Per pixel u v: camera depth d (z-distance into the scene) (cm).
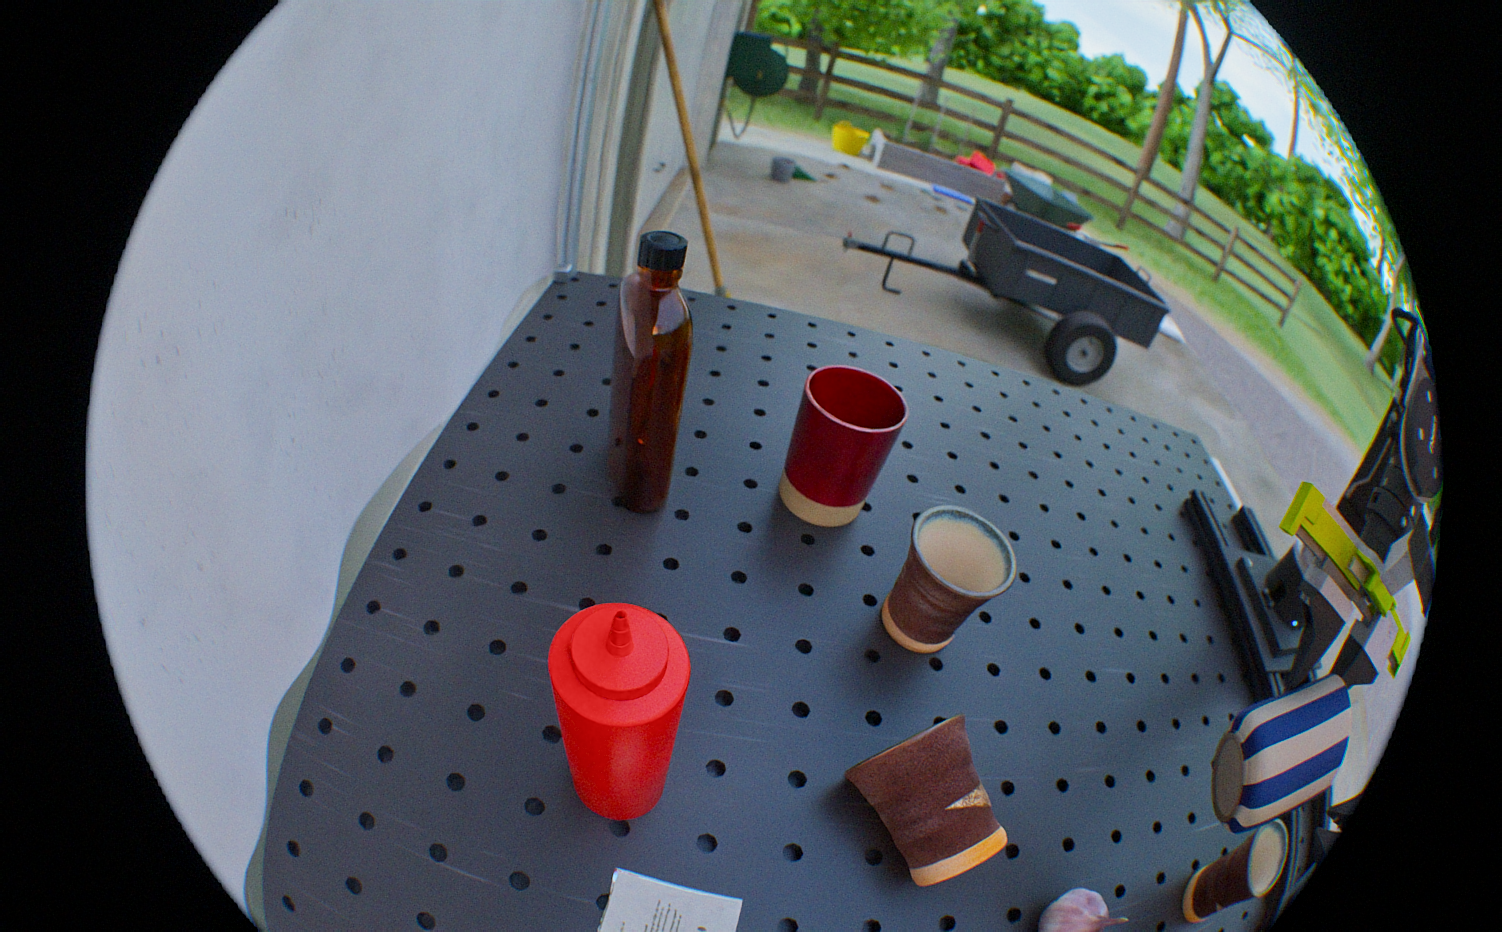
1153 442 77.8
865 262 332.9
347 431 37.2
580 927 25.2
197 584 19.7
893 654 43.7
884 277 302.8
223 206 15.9
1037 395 77.7
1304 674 21.6
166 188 9.4
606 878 28.0
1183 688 45.4
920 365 75.4
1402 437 15.3
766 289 279.4
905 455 61.2
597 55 54.0
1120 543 58.9
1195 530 64.4
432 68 29.7
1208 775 38.1
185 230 13.1
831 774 35.9
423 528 42.3
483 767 31.0
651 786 27.6
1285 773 17.8
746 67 393.2
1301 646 22.8
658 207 335.7
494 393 55.8
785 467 51.6
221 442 20.7
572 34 52.0
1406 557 13.7
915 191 500.0
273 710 27.4
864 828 33.4
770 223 348.3
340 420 35.9
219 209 15.7
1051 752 39.2
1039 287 264.4
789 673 41.0
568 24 50.1
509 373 57.8
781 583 46.5
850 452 45.6
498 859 26.9
